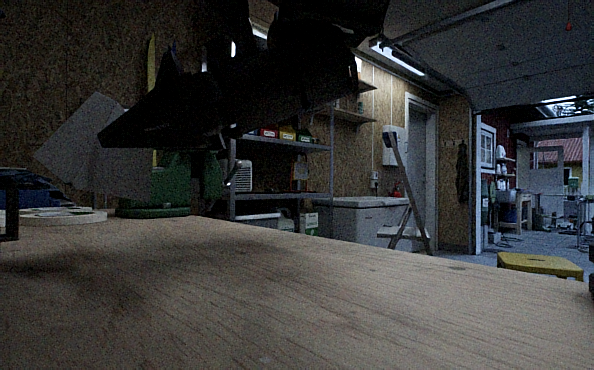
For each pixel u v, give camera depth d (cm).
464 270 24.1
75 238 36.5
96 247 31.5
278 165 266.2
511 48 294.6
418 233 150.3
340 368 11.0
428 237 140.5
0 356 11.6
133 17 187.4
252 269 23.8
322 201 270.2
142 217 56.9
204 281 20.8
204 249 31.0
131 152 25.4
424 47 307.9
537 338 13.4
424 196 497.2
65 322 14.5
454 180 479.5
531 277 22.4
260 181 253.1
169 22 202.2
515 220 677.3
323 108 280.7
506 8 245.9
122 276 21.8
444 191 490.2
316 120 299.0
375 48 324.6
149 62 187.6
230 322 14.7
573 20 247.8
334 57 24.8
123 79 183.7
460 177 461.0
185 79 20.1
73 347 12.3
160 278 21.4
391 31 304.5
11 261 25.6
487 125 667.4
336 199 260.3
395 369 11.0
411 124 466.3
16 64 151.4
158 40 197.5
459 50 305.8
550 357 11.9
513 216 676.4
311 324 14.5
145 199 27.0
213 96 18.4
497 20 258.2
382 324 14.6
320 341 12.9
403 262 26.4
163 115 22.7
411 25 292.8
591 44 285.0
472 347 12.6
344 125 328.9
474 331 14.0
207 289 19.2
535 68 343.9
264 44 212.2
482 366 11.2
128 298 17.6
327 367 11.1
